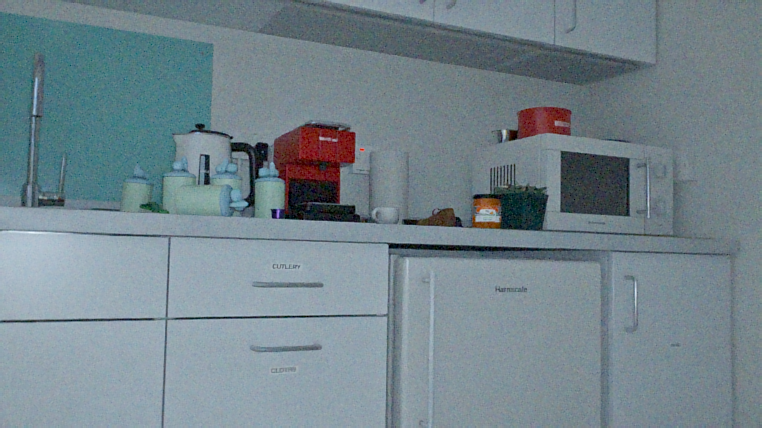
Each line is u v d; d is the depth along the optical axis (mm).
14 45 1736
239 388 1361
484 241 1592
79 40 1801
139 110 1857
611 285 1790
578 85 2520
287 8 1812
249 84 1995
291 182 1760
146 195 1690
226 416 1348
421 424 1513
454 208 2270
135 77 1856
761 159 1922
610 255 1797
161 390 1298
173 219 1298
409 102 2217
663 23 2240
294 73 2055
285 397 1400
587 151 1951
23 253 1211
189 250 1332
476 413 1585
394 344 1552
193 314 1330
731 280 1986
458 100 2296
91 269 1256
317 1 1765
